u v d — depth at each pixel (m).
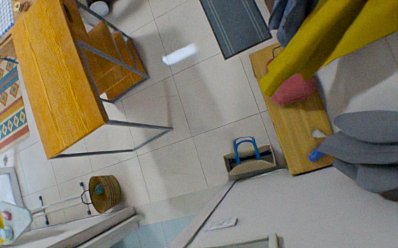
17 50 1.519
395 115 0.443
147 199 2.250
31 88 1.454
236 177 1.915
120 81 2.271
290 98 1.156
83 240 1.636
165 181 2.171
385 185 0.447
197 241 0.760
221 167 1.963
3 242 1.845
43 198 2.844
